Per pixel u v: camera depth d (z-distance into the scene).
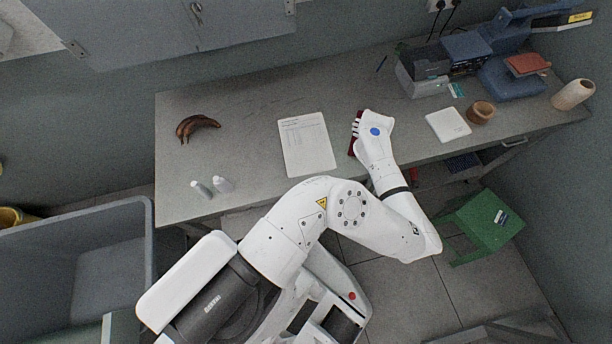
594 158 1.173
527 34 1.122
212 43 0.791
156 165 1.072
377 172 0.657
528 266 1.677
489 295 1.614
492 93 1.149
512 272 1.665
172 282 0.300
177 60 1.115
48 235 1.324
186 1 0.666
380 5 1.128
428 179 1.724
